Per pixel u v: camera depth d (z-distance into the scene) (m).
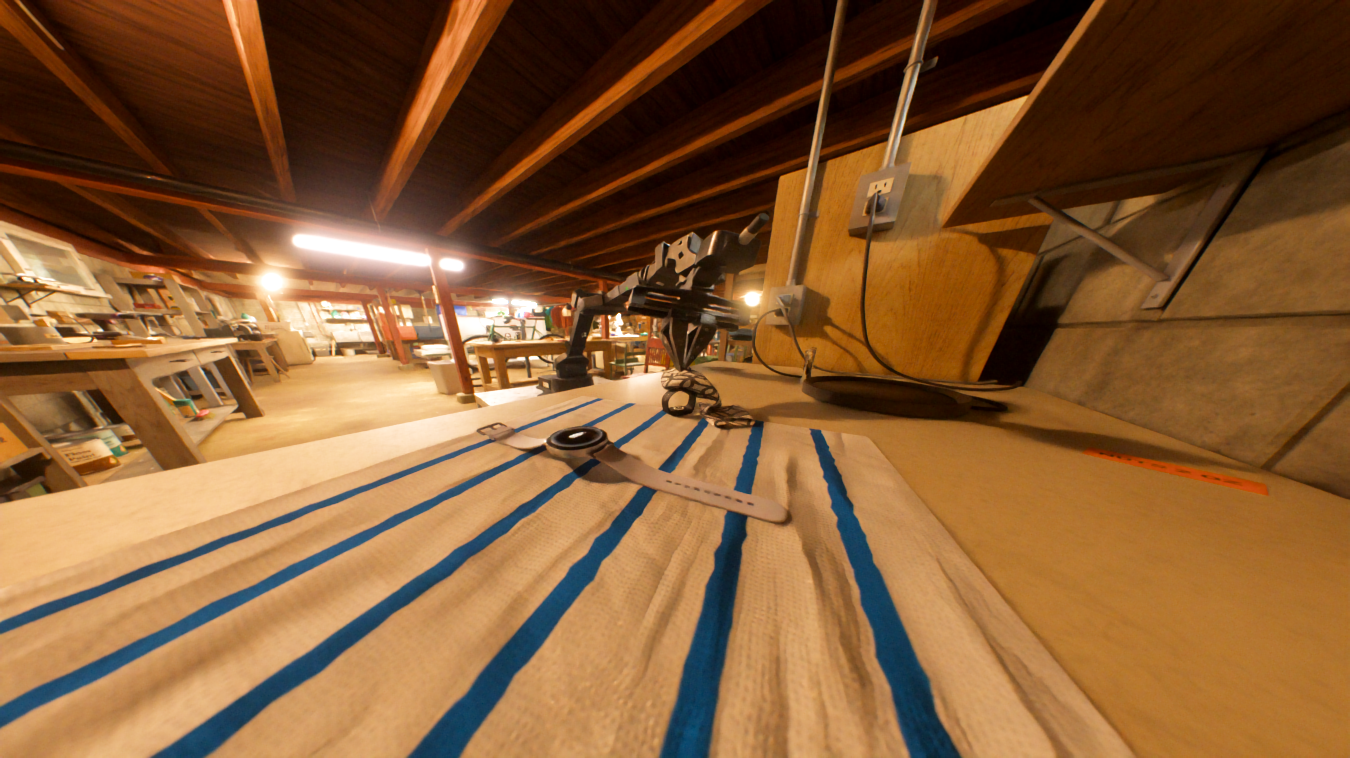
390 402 2.751
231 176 1.663
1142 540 0.121
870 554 0.112
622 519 0.131
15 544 0.115
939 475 0.174
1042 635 0.083
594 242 2.779
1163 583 0.100
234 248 3.201
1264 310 0.218
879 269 0.536
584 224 2.260
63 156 1.147
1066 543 0.119
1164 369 0.277
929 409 0.284
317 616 0.086
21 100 1.110
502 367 2.682
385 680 0.071
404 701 0.067
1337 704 0.068
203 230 2.606
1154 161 0.266
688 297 0.299
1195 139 0.236
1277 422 0.195
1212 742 0.061
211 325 3.166
